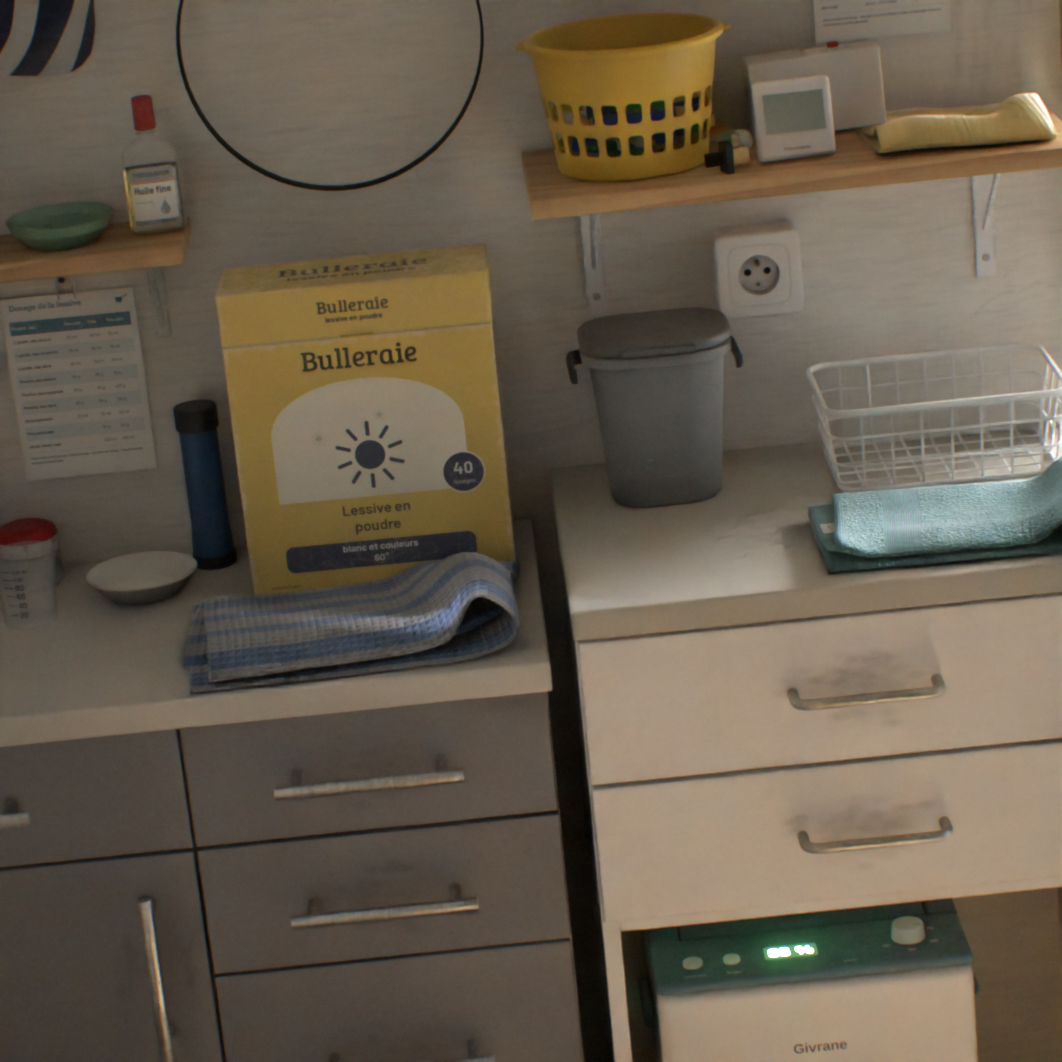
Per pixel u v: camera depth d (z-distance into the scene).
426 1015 2.911
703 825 2.834
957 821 2.843
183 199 3.039
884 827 2.842
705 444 2.974
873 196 3.065
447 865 2.863
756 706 2.799
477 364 2.925
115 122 3.012
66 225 3.011
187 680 2.822
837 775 2.824
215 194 3.039
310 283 2.912
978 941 3.331
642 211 3.061
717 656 2.782
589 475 3.106
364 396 2.933
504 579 2.858
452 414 2.941
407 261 2.957
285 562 2.984
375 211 3.051
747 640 2.778
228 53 2.995
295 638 2.831
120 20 2.981
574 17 2.997
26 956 2.876
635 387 2.944
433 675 2.782
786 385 3.124
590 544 2.914
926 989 2.974
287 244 3.058
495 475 2.961
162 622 2.970
